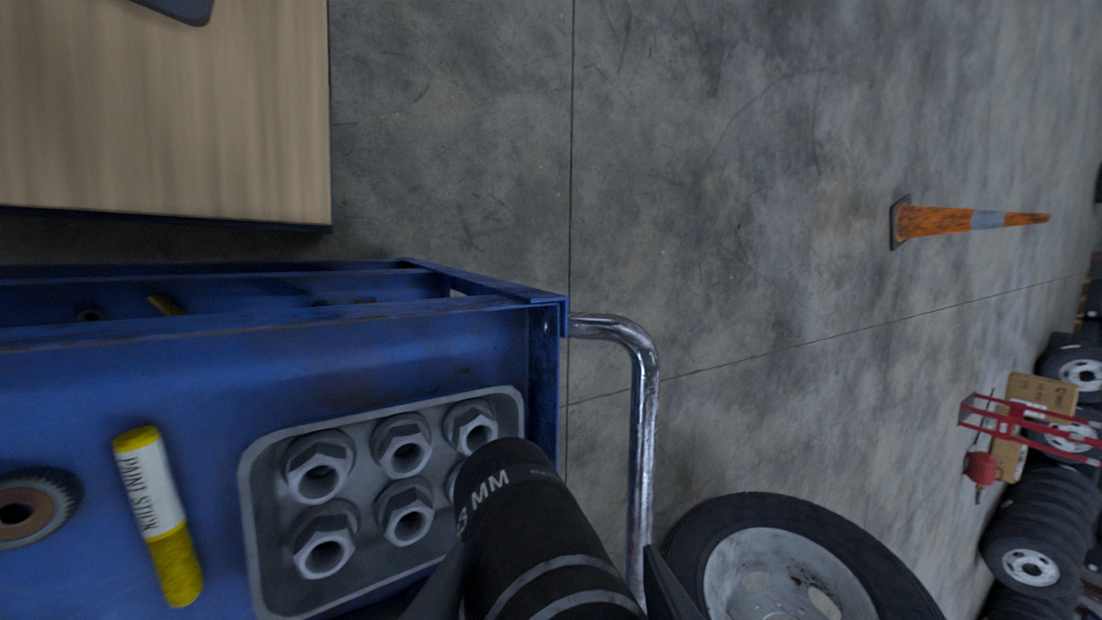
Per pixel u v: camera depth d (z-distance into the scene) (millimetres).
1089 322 9624
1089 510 6535
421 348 306
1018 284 5428
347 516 279
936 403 3995
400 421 291
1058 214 6432
